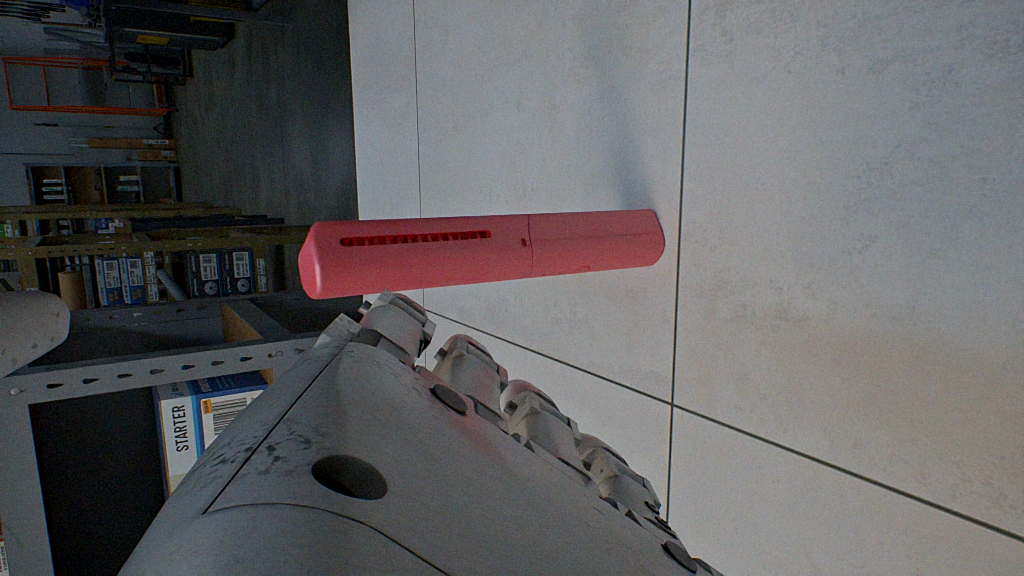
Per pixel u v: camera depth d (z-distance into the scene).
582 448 0.159
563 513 0.075
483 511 0.061
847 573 0.311
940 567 0.275
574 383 0.479
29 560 0.856
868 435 0.295
